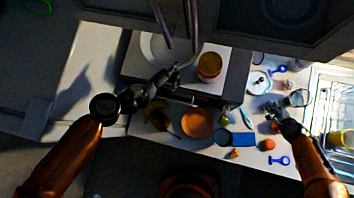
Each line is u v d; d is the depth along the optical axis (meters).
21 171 1.121
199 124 0.942
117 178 1.849
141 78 0.724
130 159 1.863
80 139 0.389
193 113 0.956
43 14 0.531
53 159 0.363
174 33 0.417
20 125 0.496
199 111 0.955
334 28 0.286
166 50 0.726
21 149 1.089
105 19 0.432
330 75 0.917
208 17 0.328
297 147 0.530
